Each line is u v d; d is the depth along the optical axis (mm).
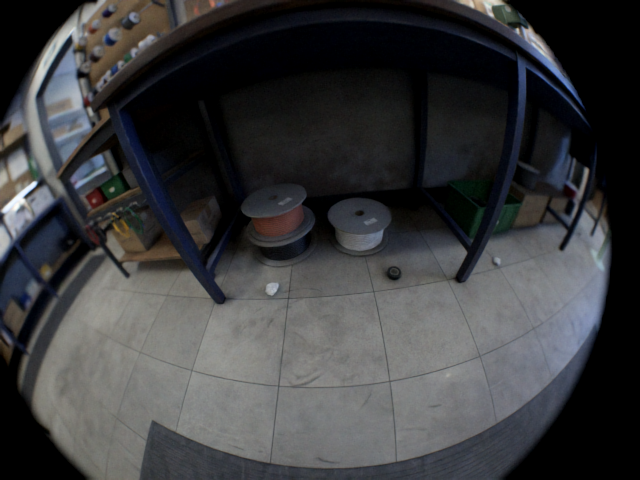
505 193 330
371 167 944
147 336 645
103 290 949
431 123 735
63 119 1022
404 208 1033
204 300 778
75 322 717
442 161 851
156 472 200
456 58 279
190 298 798
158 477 186
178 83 331
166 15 395
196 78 353
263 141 902
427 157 856
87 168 1723
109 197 675
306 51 357
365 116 779
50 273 988
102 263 1269
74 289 1027
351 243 833
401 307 588
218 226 1010
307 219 869
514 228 674
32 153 699
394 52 355
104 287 975
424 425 281
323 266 818
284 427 367
